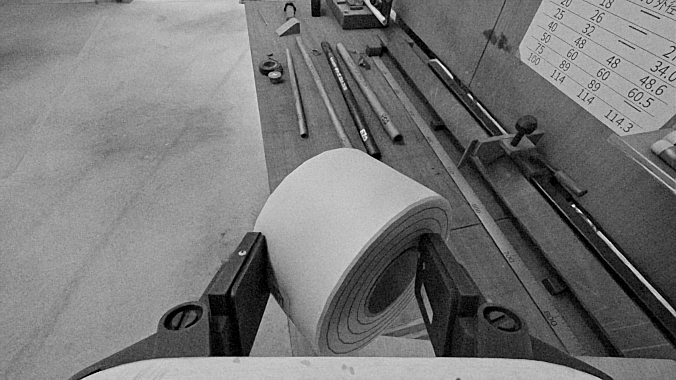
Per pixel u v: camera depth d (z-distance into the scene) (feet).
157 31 9.288
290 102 2.396
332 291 0.306
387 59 2.973
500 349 0.227
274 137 2.107
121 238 4.596
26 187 5.121
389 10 3.340
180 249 4.533
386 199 0.342
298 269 0.339
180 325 0.253
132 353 0.242
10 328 3.706
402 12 3.464
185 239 4.648
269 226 0.383
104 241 4.547
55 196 5.034
